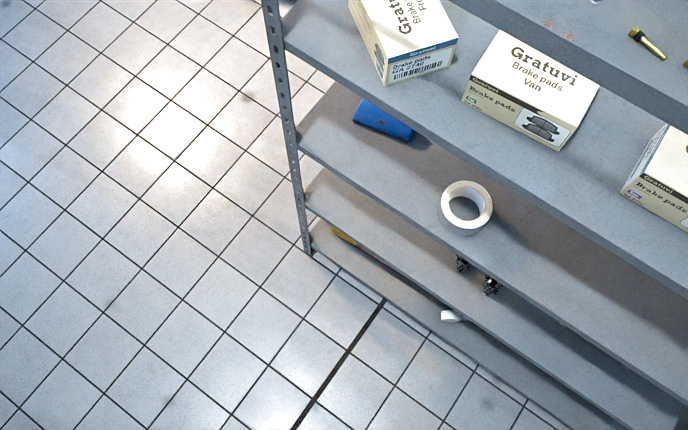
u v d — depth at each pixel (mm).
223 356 2040
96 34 2521
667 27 1003
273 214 2233
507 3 1017
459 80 959
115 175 2283
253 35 2529
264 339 2063
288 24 995
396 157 1328
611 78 612
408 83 955
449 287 1609
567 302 1213
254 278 2142
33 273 2137
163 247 2180
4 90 2414
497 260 1244
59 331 2063
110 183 2270
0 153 2310
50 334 2059
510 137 922
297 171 1479
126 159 2308
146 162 2305
